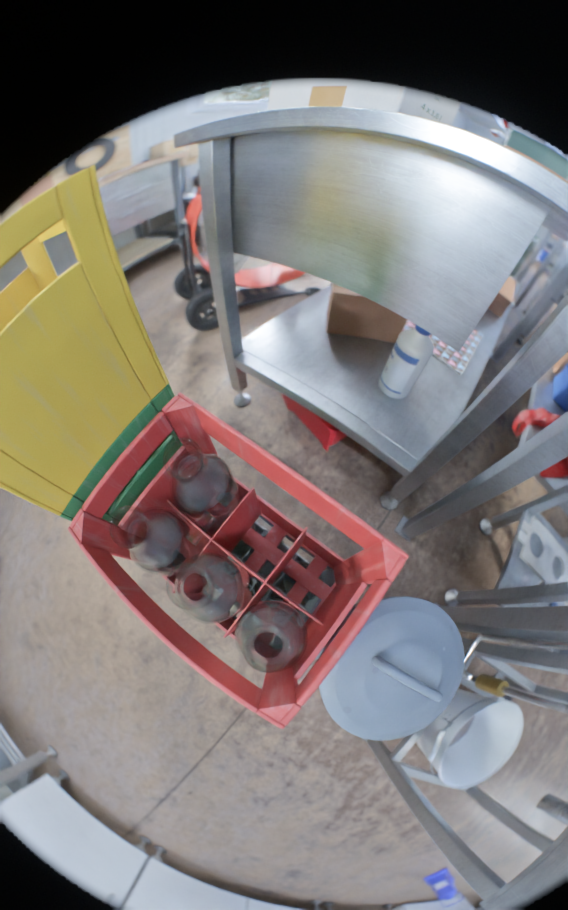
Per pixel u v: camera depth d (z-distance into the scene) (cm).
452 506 58.1
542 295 67.8
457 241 20.2
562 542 66.8
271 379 67.9
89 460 23.2
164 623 24.2
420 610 38.5
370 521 86.5
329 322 70.0
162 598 73.8
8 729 41.0
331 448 91.1
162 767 58.0
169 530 44.7
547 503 59.8
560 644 30.8
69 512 23.8
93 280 10.6
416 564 84.7
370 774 65.6
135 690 64.8
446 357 77.8
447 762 57.2
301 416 88.7
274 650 47.0
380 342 75.9
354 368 71.6
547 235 69.5
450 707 59.6
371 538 27.2
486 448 99.7
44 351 11.1
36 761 33.4
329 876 46.1
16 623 60.2
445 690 35.0
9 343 7.5
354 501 87.5
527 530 64.9
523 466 36.1
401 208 19.5
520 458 35.5
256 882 40.9
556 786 61.1
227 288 46.5
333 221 25.9
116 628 69.1
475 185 10.7
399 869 48.0
